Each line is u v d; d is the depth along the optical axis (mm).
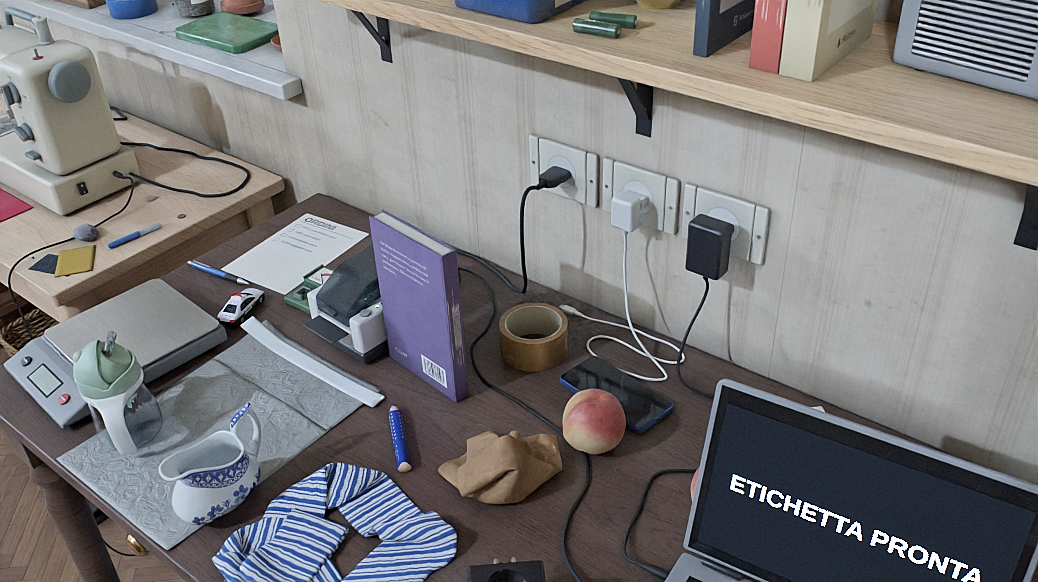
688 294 1334
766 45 864
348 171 1713
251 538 1091
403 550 1070
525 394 1287
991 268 1033
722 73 878
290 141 1786
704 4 884
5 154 1798
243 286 1529
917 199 1050
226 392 1306
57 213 1732
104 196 1781
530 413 1256
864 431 883
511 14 1012
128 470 1194
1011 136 752
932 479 859
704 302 1322
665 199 1272
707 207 1231
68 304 1583
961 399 1135
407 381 1319
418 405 1277
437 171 1554
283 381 1323
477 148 1467
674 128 1213
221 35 1819
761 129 1133
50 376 1310
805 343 1245
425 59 1445
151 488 1167
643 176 1274
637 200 1265
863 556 917
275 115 1776
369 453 1205
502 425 1239
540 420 1244
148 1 1976
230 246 1632
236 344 1392
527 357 1312
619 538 1077
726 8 908
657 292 1370
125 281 1675
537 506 1122
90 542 1533
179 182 1835
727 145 1175
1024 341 1048
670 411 1240
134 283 1692
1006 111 790
